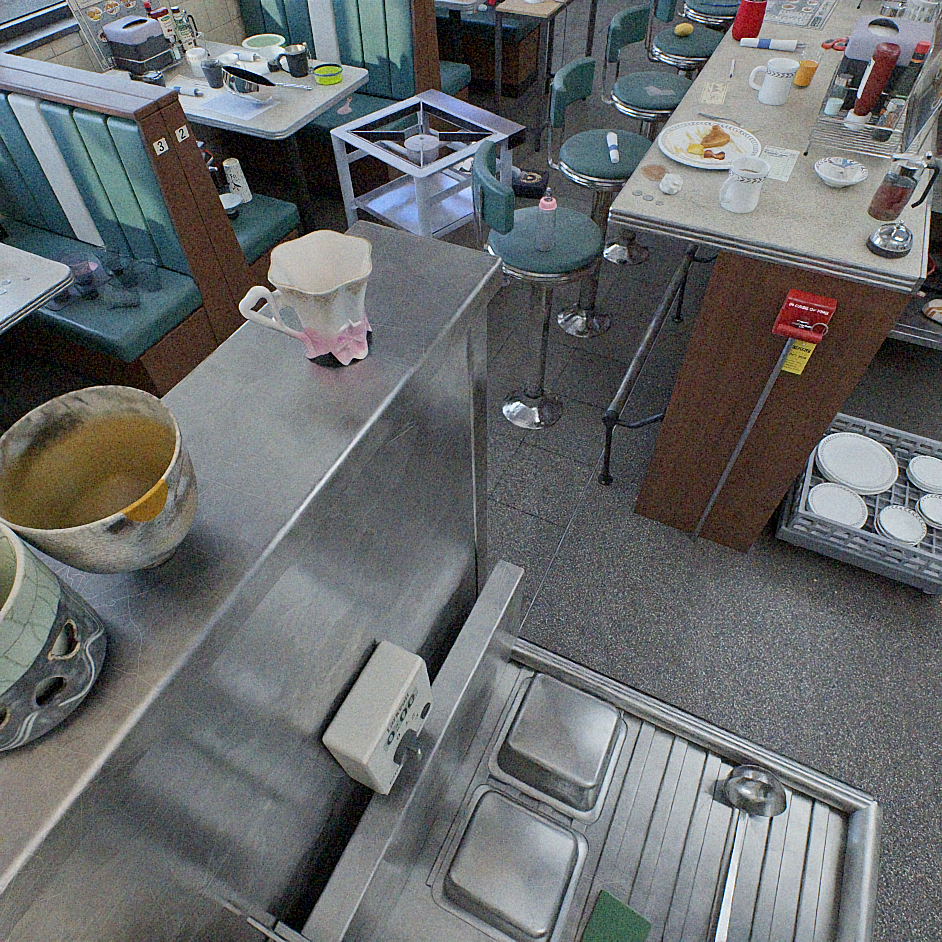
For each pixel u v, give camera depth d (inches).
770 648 74.74
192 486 12.13
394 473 19.38
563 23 211.38
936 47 78.56
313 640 18.16
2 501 11.09
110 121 78.32
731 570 81.34
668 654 74.51
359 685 22.00
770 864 32.66
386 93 130.71
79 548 10.64
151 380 91.51
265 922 22.64
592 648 75.13
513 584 32.53
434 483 23.06
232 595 12.86
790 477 69.83
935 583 73.11
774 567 81.50
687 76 119.73
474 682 30.62
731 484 74.71
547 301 82.37
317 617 17.88
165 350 91.53
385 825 25.77
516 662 39.85
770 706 70.55
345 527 17.54
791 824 33.98
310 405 16.15
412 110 106.63
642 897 31.87
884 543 73.29
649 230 56.07
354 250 16.30
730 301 57.73
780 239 52.58
